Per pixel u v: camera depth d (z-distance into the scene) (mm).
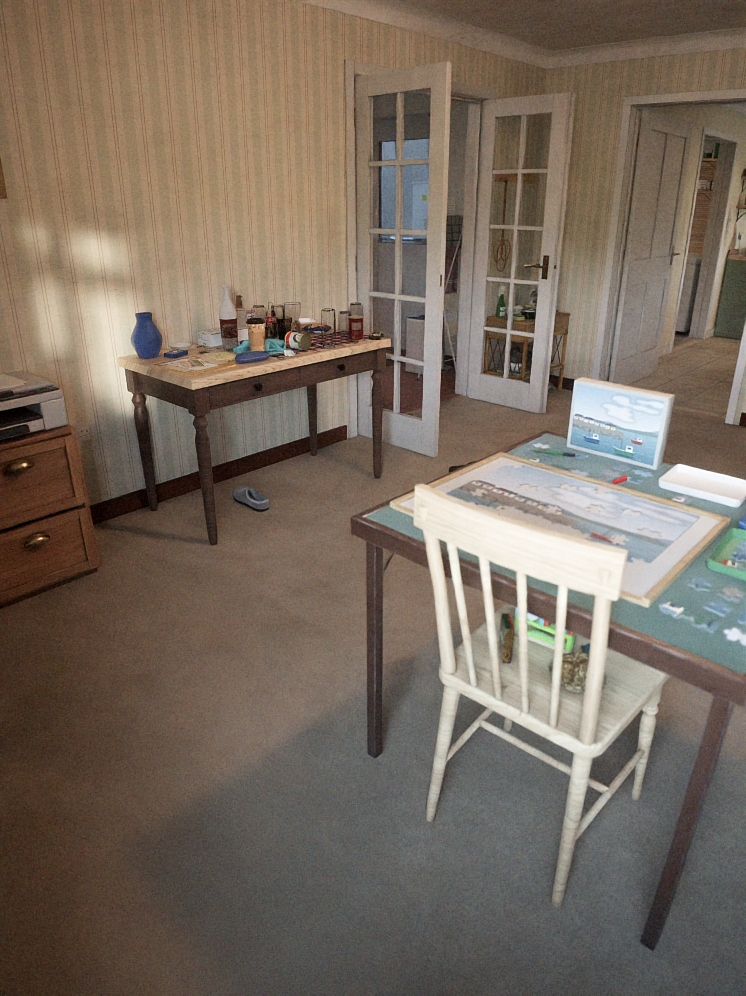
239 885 1445
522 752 1809
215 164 3038
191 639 2283
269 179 3271
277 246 3421
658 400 1720
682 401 5023
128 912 1380
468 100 4216
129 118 2695
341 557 2813
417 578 2657
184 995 1227
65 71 2465
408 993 1235
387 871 1479
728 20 3575
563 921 1365
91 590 2567
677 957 1286
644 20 3661
